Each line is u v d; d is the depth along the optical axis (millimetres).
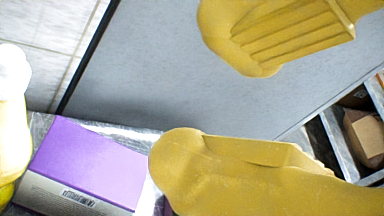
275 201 74
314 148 2342
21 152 281
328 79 587
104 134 498
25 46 396
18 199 382
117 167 379
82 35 396
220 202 83
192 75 520
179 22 430
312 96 624
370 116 2145
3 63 220
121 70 486
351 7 98
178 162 89
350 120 2217
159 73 504
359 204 63
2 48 224
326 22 99
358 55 545
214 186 87
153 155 93
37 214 400
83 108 545
